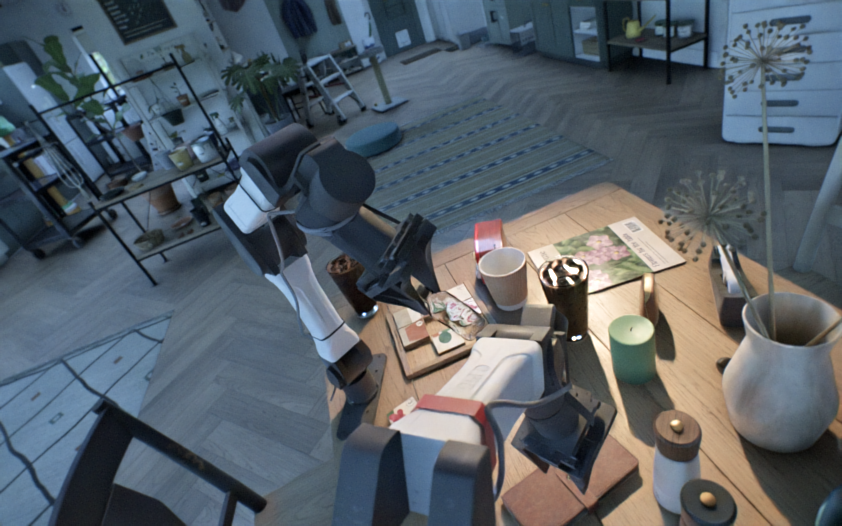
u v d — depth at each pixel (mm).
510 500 654
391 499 280
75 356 2942
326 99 5591
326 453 1758
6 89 6411
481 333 461
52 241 4703
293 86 6385
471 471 246
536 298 1005
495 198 2988
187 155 3169
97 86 7724
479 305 1022
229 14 7744
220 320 2782
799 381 541
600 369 808
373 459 272
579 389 586
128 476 1966
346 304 1201
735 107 2567
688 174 2562
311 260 3058
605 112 3601
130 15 4200
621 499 629
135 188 3137
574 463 529
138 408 2319
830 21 2097
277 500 1128
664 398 729
